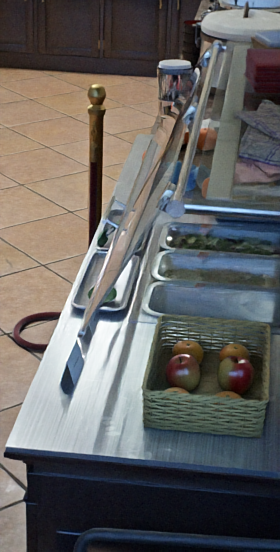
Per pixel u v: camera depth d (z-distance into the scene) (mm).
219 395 1862
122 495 1793
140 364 2043
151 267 2448
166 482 1779
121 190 2914
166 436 1820
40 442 1789
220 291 2353
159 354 2052
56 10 7308
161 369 2020
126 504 1800
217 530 1802
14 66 7576
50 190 5340
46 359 2047
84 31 7348
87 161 5770
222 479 1761
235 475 1745
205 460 1759
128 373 2010
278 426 1861
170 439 1812
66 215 5040
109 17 7285
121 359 2058
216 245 2589
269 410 1908
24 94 6956
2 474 3143
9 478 3126
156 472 1760
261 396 1923
